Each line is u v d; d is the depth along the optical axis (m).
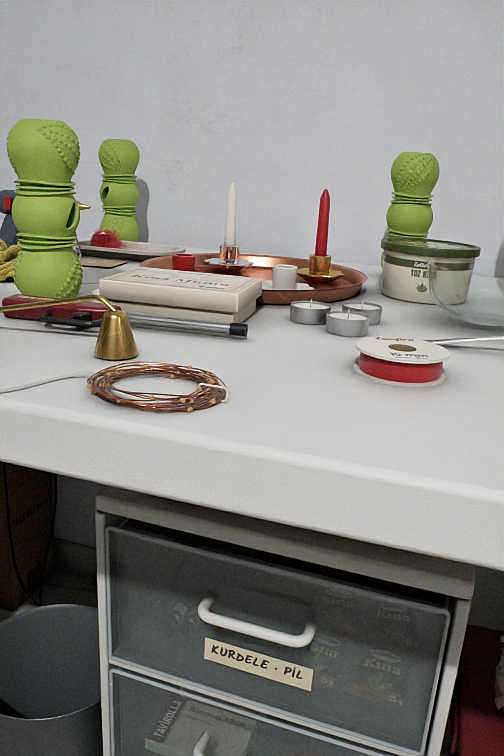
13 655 0.927
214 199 1.090
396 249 0.713
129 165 0.995
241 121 1.039
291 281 0.686
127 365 0.421
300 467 0.319
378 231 1.020
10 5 1.106
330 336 0.552
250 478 0.330
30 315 0.545
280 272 0.681
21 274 0.595
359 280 0.779
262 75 1.008
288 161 1.033
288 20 0.973
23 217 0.576
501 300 0.769
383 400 0.403
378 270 0.949
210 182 1.084
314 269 0.796
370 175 1.000
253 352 0.491
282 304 0.665
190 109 1.059
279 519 0.332
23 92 1.145
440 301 0.715
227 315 0.553
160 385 0.407
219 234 1.105
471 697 0.815
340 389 0.419
